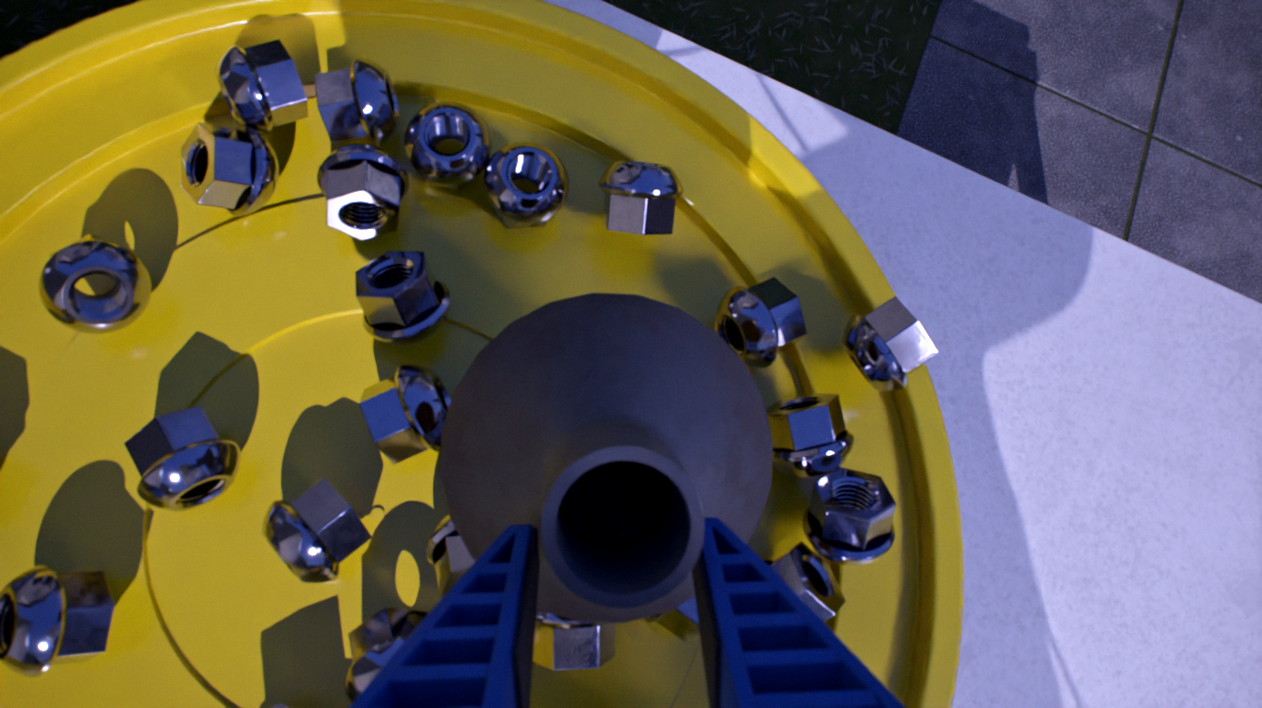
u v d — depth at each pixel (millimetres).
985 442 687
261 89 247
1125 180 1845
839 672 133
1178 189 1861
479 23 285
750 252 280
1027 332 719
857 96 1802
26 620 202
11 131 254
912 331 246
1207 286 758
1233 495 709
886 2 1875
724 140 287
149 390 245
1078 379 715
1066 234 749
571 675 243
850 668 130
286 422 250
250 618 235
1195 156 1896
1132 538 685
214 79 267
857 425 270
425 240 269
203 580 236
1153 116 1906
